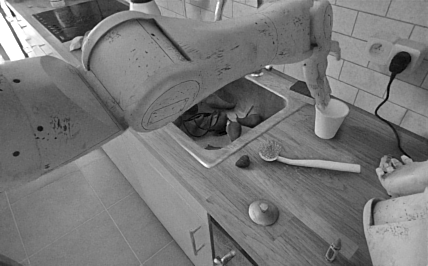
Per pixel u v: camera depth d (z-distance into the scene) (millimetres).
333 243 507
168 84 234
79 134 210
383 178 532
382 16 733
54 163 208
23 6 1885
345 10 799
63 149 205
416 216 326
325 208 637
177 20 291
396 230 325
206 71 275
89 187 1848
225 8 1176
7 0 2009
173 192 950
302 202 651
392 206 357
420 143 780
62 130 198
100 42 246
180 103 281
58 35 1459
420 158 739
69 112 200
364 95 877
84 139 215
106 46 244
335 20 835
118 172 1936
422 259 288
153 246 1526
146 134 852
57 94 196
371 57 756
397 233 322
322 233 592
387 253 318
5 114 171
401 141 789
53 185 1872
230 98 1213
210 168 740
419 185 370
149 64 237
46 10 1801
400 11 696
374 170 714
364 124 849
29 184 1887
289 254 561
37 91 188
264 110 1076
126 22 250
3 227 1650
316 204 645
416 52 668
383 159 707
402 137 801
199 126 1066
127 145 1182
